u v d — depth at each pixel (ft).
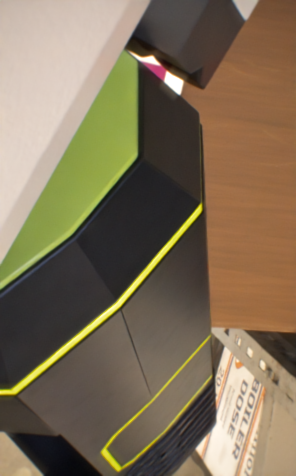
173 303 0.409
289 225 1.793
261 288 1.807
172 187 0.332
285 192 1.777
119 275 0.331
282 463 3.035
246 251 1.784
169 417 0.596
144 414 0.526
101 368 0.387
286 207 1.784
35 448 0.621
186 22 0.330
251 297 1.806
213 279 1.780
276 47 1.712
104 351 0.371
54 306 0.318
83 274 0.318
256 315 1.817
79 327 0.332
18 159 0.201
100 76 0.218
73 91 0.206
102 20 0.201
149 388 0.485
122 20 0.210
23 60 0.182
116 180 0.310
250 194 1.761
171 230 0.342
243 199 1.760
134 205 0.321
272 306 1.821
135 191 0.318
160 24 0.332
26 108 0.193
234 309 1.803
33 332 0.319
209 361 0.581
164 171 0.326
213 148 1.725
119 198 0.313
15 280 0.302
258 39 1.701
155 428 0.583
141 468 0.654
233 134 1.728
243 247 1.781
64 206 0.306
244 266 1.789
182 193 0.337
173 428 0.634
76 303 0.324
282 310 1.828
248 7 0.365
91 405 0.422
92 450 0.496
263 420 3.055
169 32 0.331
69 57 0.197
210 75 0.369
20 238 0.303
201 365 0.567
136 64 0.323
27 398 0.348
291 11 1.704
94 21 0.198
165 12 0.332
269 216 1.779
